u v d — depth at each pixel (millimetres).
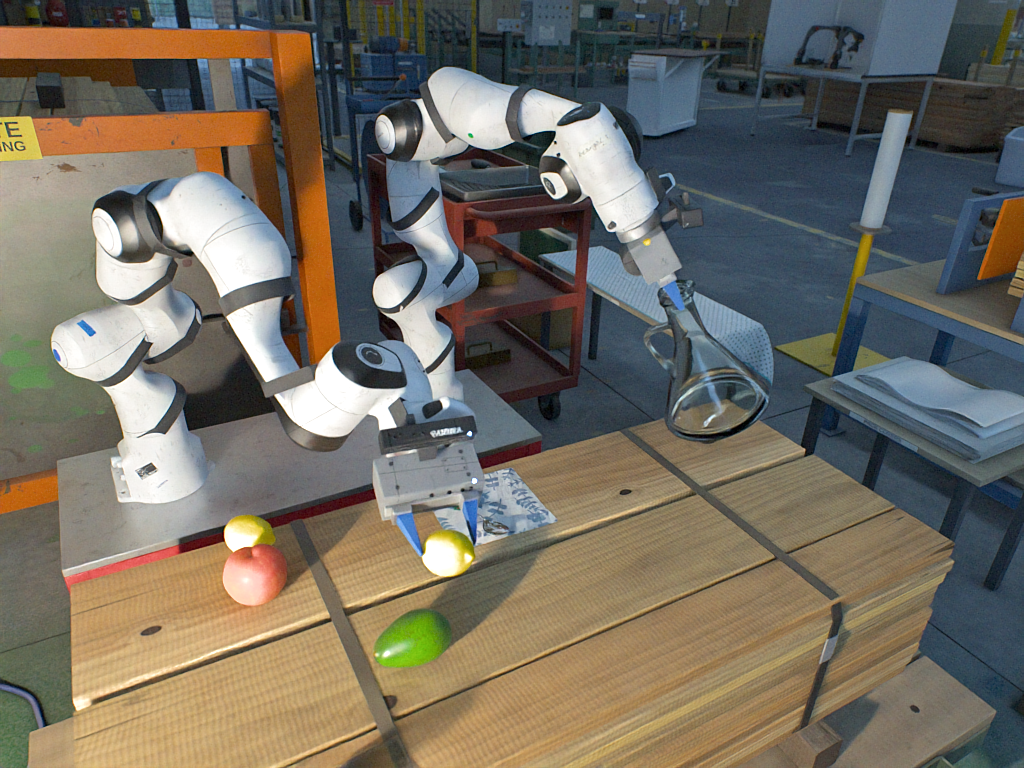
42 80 3165
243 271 985
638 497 1268
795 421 2918
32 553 2112
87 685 896
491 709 882
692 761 1049
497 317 2447
